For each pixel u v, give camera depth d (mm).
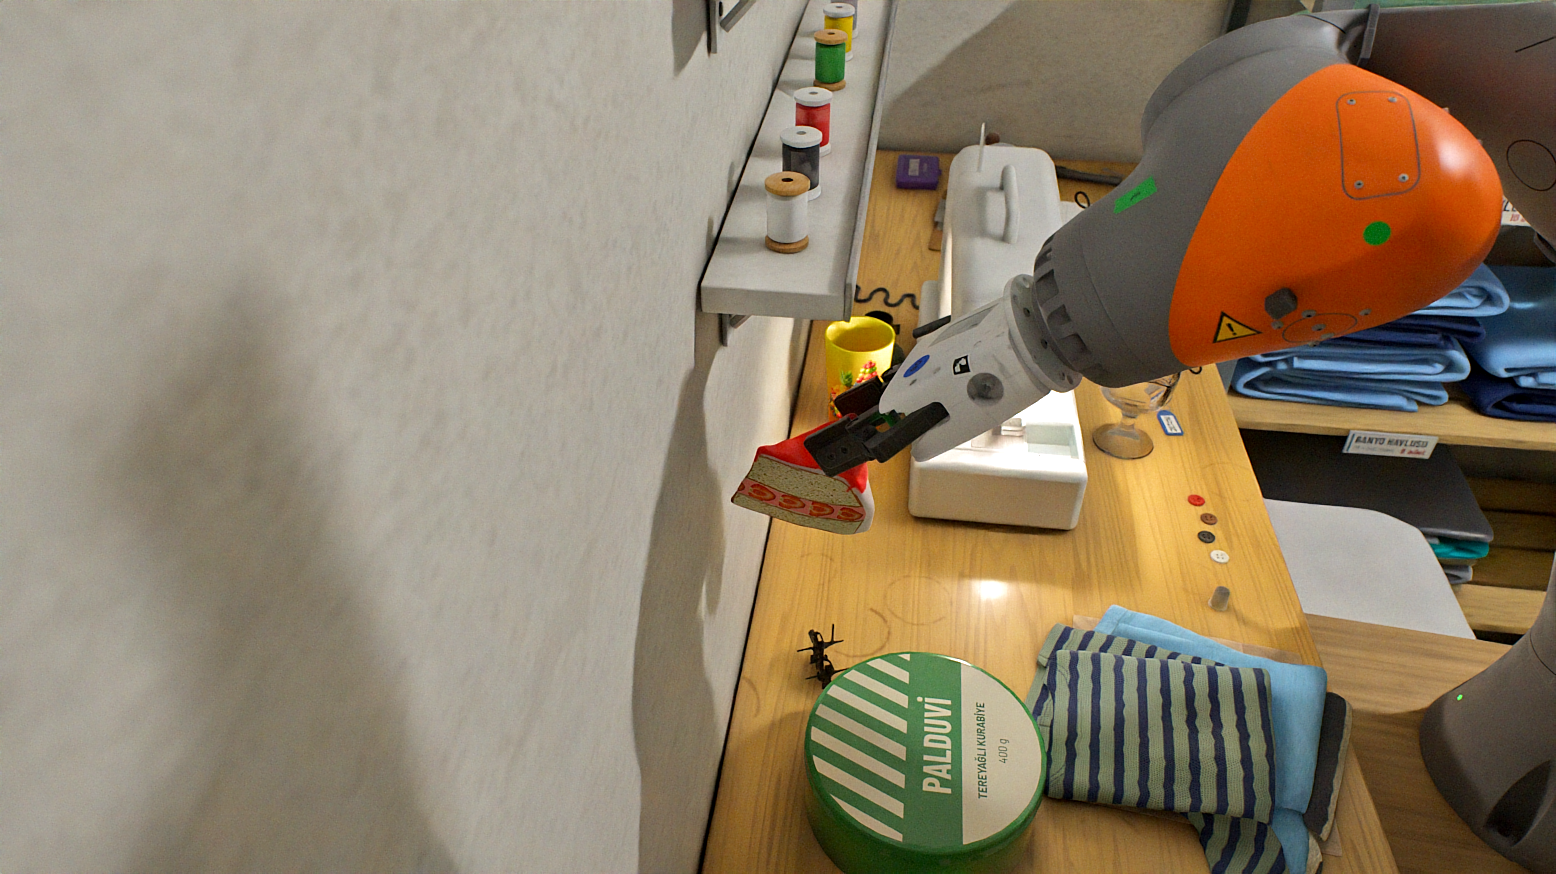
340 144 230
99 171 163
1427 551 1529
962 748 832
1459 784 1014
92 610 169
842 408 742
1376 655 1170
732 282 635
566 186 381
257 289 204
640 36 466
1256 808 839
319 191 223
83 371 163
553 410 387
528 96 338
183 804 196
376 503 258
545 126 355
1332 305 495
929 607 1053
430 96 270
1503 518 2128
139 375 175
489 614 340
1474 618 1916
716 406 747
